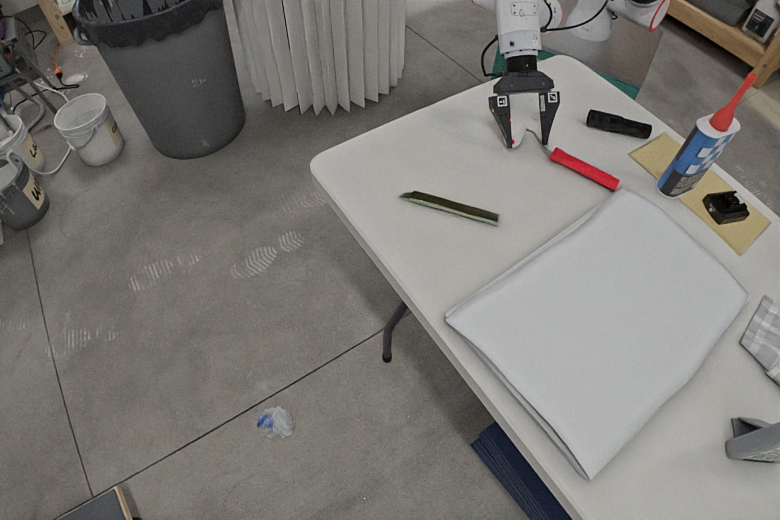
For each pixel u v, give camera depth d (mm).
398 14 1840
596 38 1303
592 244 736
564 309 673
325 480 1232
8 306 1516
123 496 1093
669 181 800
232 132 1933
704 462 565
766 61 2163
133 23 1302
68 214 1752
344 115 2054
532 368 625
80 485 1196
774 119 2140
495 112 834
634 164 875
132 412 1323
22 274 1592
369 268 1611
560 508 1010
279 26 1724
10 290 1553
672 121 2083
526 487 1045
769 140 2042
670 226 756
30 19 2685
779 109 2195
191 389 1369
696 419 599
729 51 2318
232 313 1513
